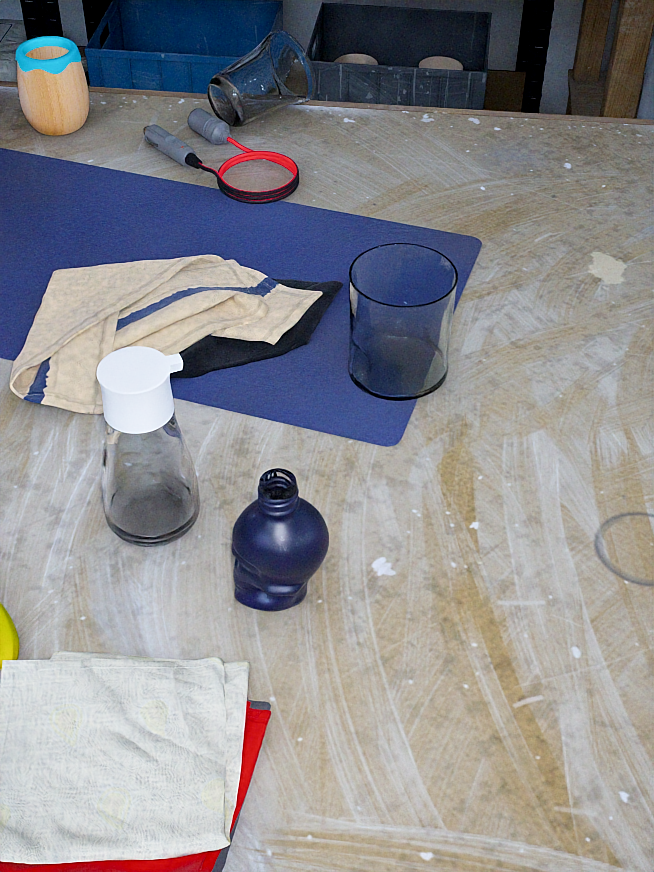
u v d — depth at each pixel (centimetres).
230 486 87.4
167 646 77.0
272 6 285.2
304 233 110.7
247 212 113.2
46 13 256.1
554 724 72.9
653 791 69.7
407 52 289.1
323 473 88.4
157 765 69.3
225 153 121.5
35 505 85.9
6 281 105.1
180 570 81.6
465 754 71.4
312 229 111.2
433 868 66.2
